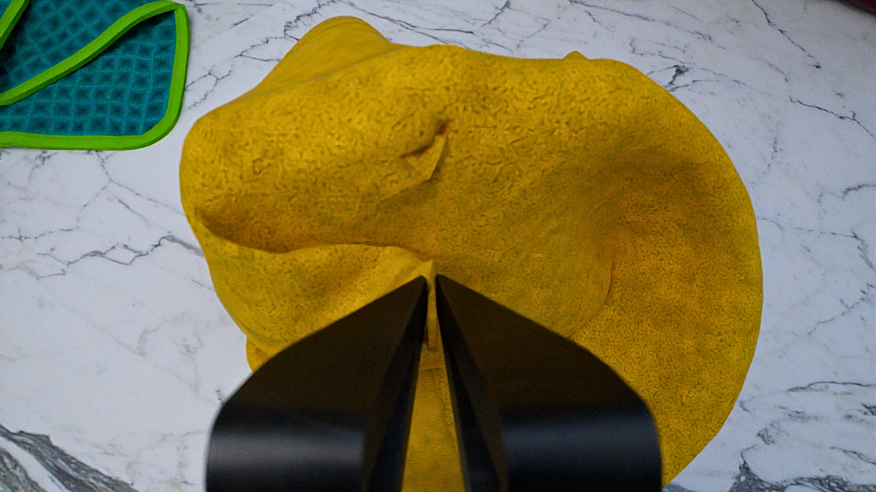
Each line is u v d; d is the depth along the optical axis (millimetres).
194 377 214
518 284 180
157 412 209
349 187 131
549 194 155
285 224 141
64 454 203
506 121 132
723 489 214
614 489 70
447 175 137
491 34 272
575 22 278
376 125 124
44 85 243
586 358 87
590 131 141
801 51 282
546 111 135
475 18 275
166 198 236
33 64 244
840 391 229
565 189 158
